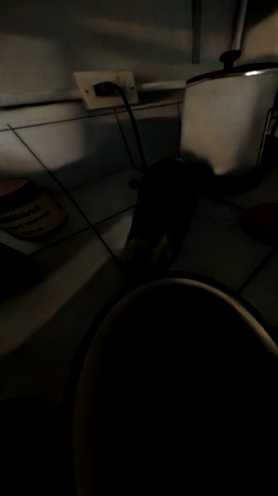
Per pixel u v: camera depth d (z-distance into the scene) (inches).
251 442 2.43
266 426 2.34
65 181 14.11
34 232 8.42
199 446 2.88
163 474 2.22
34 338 5.05
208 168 10.02
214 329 4.56
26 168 11.83
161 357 4.19
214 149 9.04
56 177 13.46
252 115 7.71
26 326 5.37
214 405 3.45
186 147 10.34
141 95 14.39
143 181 8.18
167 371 3.96
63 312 5.61
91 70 11.30
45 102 10.78
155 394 3.67
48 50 9.57
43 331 5.19
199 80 7.18
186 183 7.43
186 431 3.22
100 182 15.26
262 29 15.90
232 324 3.55
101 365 2.64
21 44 8.86
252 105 7.41
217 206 9.80
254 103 7.37
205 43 15.31
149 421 3.06
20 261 7.50
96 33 10.41
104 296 5.92
